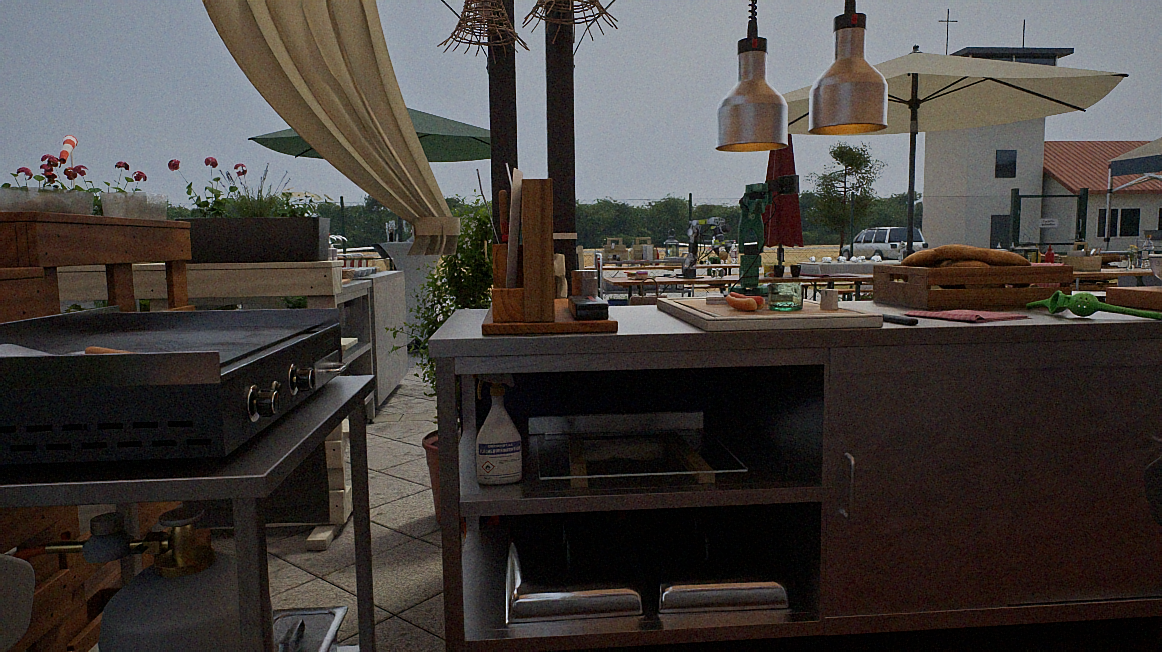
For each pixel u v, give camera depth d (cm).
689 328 167.5
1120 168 1134.5
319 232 265.5
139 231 205.5
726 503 165.4
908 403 166.7
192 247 260.9
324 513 165.1
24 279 152.6
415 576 240.4
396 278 530.0
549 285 160.0
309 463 161.9
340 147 255.7
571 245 246.7
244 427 100.0
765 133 184.3
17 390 90.4
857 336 162.6
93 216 181.7
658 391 233.2
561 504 162.3
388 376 490.1
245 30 245.6
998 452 169.7
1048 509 174.1
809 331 161.6
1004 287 212.3
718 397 234.8
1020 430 171.5
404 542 268.5
